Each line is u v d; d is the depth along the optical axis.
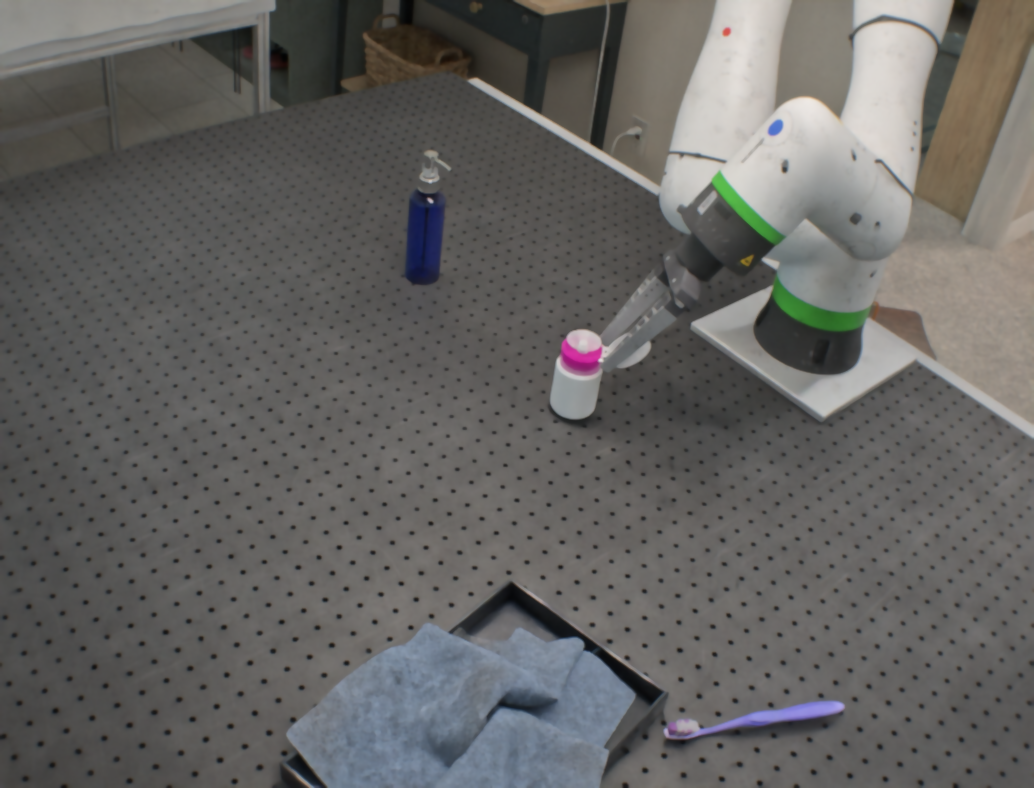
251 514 1.112
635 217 1.695
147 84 3.992
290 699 0.942
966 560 1.172
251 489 1.140
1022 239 3.803
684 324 1.475
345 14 3.559
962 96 3.667
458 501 1.162
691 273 1.156
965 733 0.985
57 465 1.133
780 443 1.298
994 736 0.985
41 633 0.961
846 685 1.019
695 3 2.769
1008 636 1.088
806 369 1.395
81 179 1.614
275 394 1.266
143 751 0.881
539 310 1.461
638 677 0.977
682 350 1.426
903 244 3.642
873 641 1.066
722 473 1.244
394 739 0.898
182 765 0.876
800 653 1.046
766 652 1.043
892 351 1.462
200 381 1.269
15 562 1.022
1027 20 3.375
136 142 3.612
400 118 1.887
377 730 0.900
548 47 2.850
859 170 1.094
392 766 0.882
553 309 1.467
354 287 1.457
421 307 1.438
